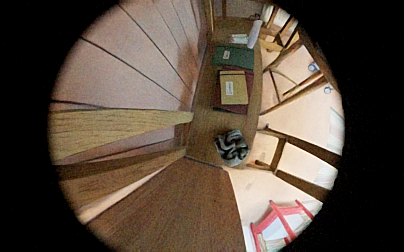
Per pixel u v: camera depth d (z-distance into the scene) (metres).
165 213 0.161
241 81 0.251
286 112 0.410
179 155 0.302
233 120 0.310
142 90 0.187
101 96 0.094
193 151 0.363
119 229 0.064
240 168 0.303
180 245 0.079
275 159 0.293
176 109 0.405
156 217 0.140
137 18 0.069
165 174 0.346
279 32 0.185
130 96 0.158
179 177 0.351
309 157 0.320
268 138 0.463
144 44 0.130
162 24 0.133
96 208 0.066
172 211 0.174
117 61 0.096
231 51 0.276
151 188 0.240
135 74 0.149
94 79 0.070
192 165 0.495
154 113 0.128
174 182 0.309
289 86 0.382
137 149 0.215
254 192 0.483
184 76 0.387
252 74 0.247
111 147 0.133
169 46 0.209
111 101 0.117
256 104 0.280
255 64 0.266
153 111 0.125
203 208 0.204
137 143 0.211
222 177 0.412
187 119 0.299
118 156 0.152
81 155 0.066
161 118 0.150
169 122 0.183
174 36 0.205
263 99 0.466
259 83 0.269
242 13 0.314
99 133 0.051
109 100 0.112
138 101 0.185
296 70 0.332
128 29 0.073
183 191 0.269
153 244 0.066
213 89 0.330
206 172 0.442
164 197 0.219
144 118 0.109
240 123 0.302
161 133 0.326
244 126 0.298
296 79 0.347
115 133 0.069
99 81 0.080
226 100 0.270
